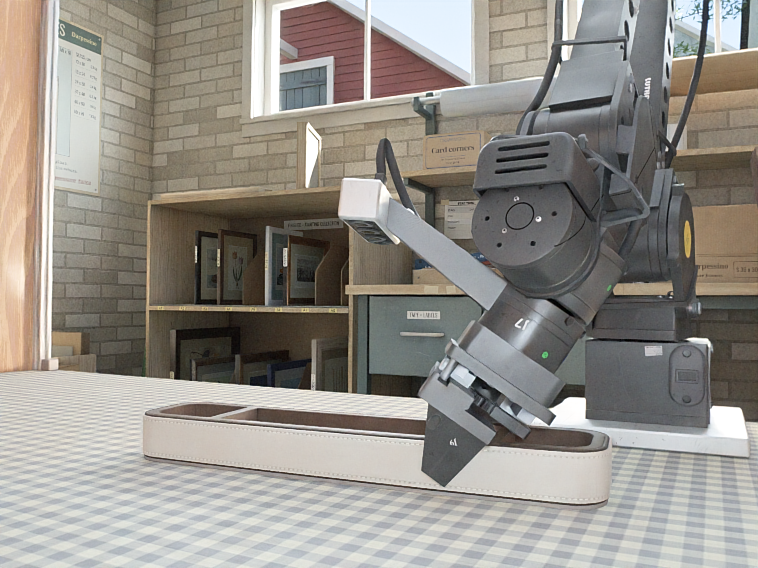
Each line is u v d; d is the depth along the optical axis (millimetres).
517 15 2972
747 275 1934
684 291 531
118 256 3628
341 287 2836
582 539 321
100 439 543
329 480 420
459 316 2289
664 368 545
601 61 449
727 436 495
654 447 512
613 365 563
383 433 412
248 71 3564
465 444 365
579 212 358
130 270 3706
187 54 3769
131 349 3710
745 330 2564
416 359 2352
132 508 364
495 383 375
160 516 351
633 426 536
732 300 1954
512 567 287
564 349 407
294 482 421
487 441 355
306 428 427
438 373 359
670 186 540
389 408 715
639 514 358
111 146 3584
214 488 405
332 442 418
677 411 540
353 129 3309
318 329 3340
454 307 2297
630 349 557
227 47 3650
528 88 2706
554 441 428
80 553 297
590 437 415
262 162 3534
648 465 467
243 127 3574
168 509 363
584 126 423
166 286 3147
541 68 2922
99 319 3509
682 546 310
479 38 3026
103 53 3530
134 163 3734
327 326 3318
